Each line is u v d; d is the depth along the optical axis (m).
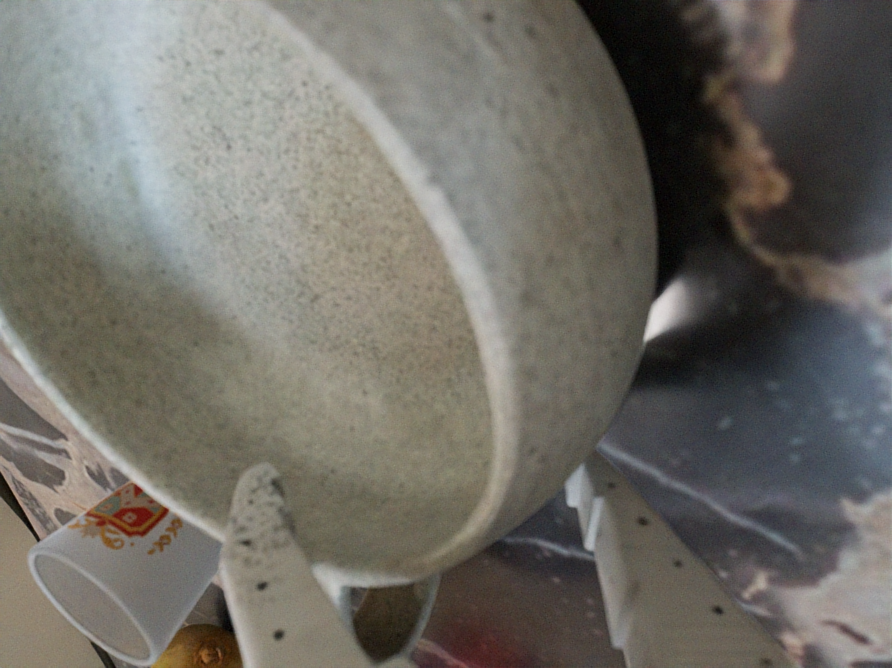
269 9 0.075
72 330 0.159
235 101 0.151
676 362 0.146
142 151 0.165
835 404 0.135
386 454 0.172
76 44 0.143
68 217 0.160
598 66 0.095
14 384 0.301
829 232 0.119
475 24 0.082
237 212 0.169
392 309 0.164
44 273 0.155
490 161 0.081
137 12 0.143
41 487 0.352
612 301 0.096
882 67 0.104
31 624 0.418
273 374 0.184
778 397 0.140
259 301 0.180
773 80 0.111
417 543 0.133
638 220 0.099
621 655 0.208
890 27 0.101
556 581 0.204
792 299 0.128
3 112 0.138
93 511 0.218
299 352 0.182
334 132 0.145
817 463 0.144
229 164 0.162
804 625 0.169
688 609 0.111
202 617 0.347
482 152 0.080
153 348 0.174
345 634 0.106
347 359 0.177
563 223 0.087
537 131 0.084
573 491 0.146
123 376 0.165
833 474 0.143
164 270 0.178
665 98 0.120
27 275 0.150
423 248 0.151
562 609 0.210
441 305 0.156
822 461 0.143
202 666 0.311
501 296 0.083
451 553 0.113
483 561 0.215
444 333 0.160
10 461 0.352
